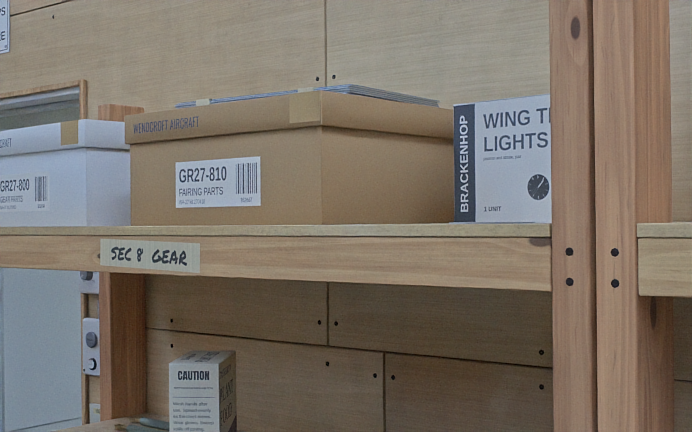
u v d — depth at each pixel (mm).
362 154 1169
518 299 1418
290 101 1136
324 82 1655
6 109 2396
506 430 1430
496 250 912
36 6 2211
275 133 1160
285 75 1712
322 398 1656
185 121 1259
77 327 3065
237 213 1203
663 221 874
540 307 1395
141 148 1328
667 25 889
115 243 1280
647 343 842
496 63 1441
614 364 836
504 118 1162
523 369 1412
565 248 866
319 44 1662
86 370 2052
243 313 1779
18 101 2257
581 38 856
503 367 1433
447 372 1496
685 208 1261
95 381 2065
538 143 1127
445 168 1303
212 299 1832
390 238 992
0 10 2304
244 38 1778
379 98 1219
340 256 1034
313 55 1671
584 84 855
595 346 859
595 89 848
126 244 1265
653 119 859
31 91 2201
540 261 883
